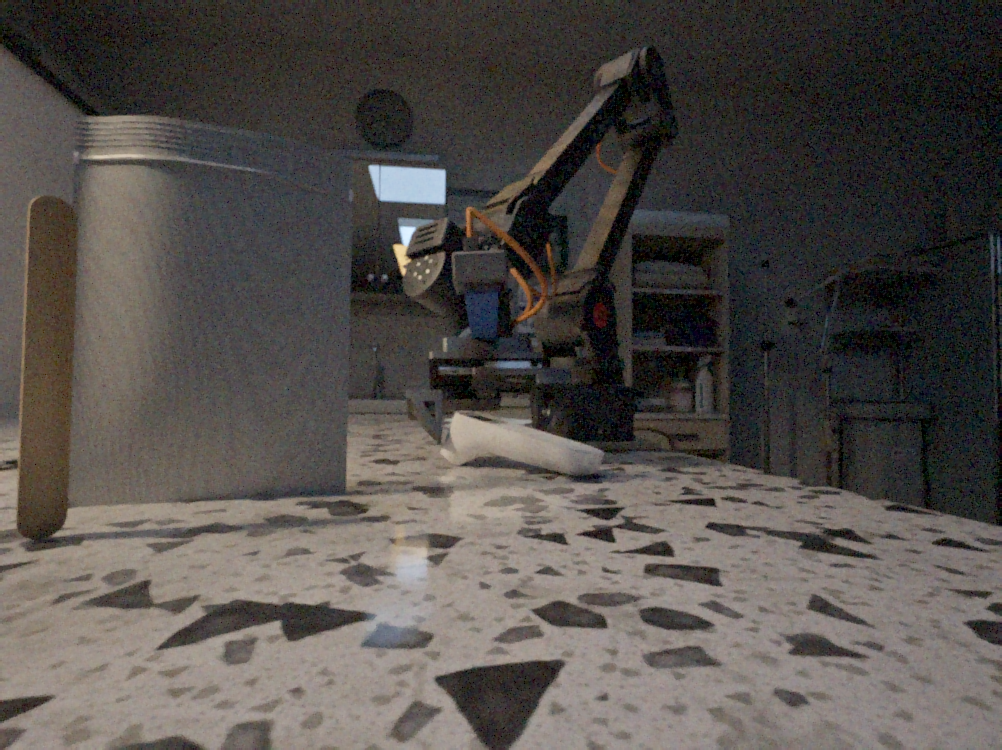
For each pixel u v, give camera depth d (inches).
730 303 109.04
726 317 92.54
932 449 104.31
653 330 103.49
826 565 7.77
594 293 23.87
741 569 7.56
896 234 114.70
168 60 96.08
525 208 20.31
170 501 11.80
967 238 97.98
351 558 7.91
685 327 93.97
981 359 95.12
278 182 12.27
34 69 49.52
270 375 12.22
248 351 11.99
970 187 117.56
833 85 109.49
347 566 7.54
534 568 7.53
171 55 96.18
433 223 18.69
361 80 100.56
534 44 97.46
